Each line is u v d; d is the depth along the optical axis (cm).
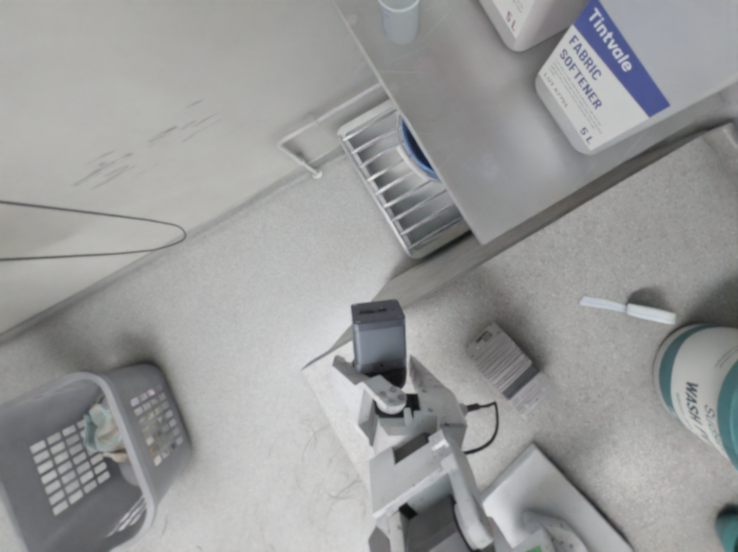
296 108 91.8
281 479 131.4
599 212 44.8
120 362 133.9
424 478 20.9
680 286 44.3
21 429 113.2
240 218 137.0
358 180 137.9
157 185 90.2
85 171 72.1
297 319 134.8
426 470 21.2
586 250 44.5
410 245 109.5
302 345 134.2
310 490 131.2
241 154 98.4
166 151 79.5
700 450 43.1
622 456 43.1
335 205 137.3
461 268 52.0
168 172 87.5
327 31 71.6
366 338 29.0
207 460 131.8
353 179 137.9
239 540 130.2
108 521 118.7
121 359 133.9
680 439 43.2
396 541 19.2
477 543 18.0
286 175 129.6
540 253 44.5
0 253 83.3
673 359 40.7
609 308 44.1
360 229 136.8
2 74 47.9
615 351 43.8
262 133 94.1
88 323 134.7
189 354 134.0
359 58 86.3
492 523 20.1
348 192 137.6
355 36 46.2
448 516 18.6
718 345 37.2
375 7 46.4
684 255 44.5
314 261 136.1
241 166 104.8
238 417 132.7
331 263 136.0
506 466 43.0
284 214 137.1
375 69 46.0
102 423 125.1
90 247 101.9
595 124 37.7
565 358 43.8
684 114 45.5
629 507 42.8
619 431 43.3
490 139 45.4
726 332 38.9
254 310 135.0
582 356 43.8
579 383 43.6
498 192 45.0
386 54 46.0
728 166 44.4
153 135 72.5
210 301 135.2
